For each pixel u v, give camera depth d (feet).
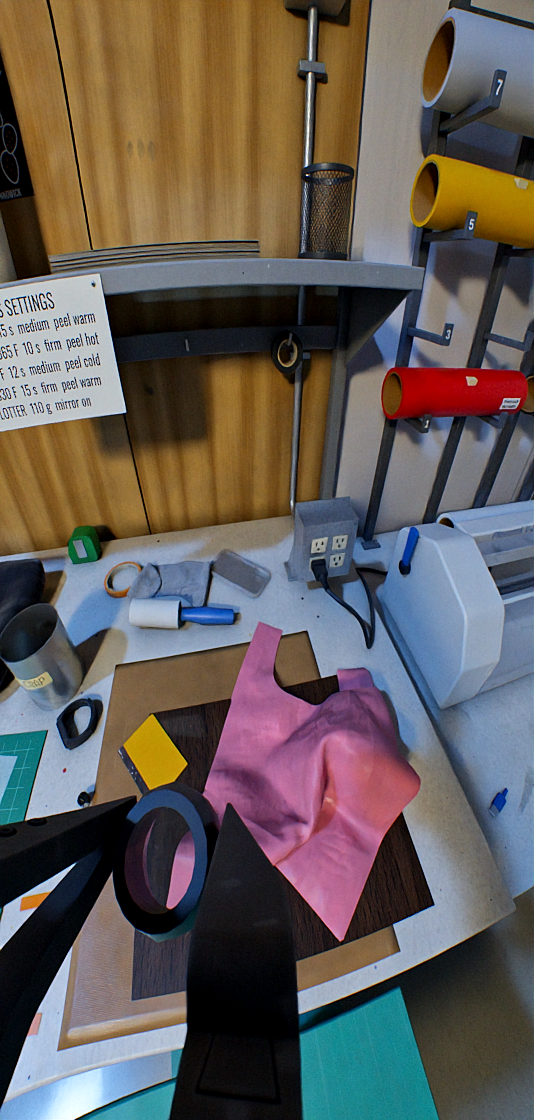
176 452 2.415
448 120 1.430
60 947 0.231
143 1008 0.835
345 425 2.684
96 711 1.561
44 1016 0.800
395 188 1.834
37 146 1.349
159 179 1.552
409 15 1.383
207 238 1.749
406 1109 0.745
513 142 1.753
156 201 1.603
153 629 1.965
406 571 2.070
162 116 1.408
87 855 0.280
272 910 0.168
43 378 1.187
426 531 1.989
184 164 1.539
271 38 1.313
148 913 0.270
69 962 0.898
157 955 0.934
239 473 2.620
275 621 2.009
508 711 1.843
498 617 1.622
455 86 1.229
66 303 1.075
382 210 1.894
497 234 1.590
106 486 2.438
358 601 2.118
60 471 2.293
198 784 1.346
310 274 1.199
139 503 2.576
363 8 1.295
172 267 1.099
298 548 2.008
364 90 1.541
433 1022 2.286
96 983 0.867
